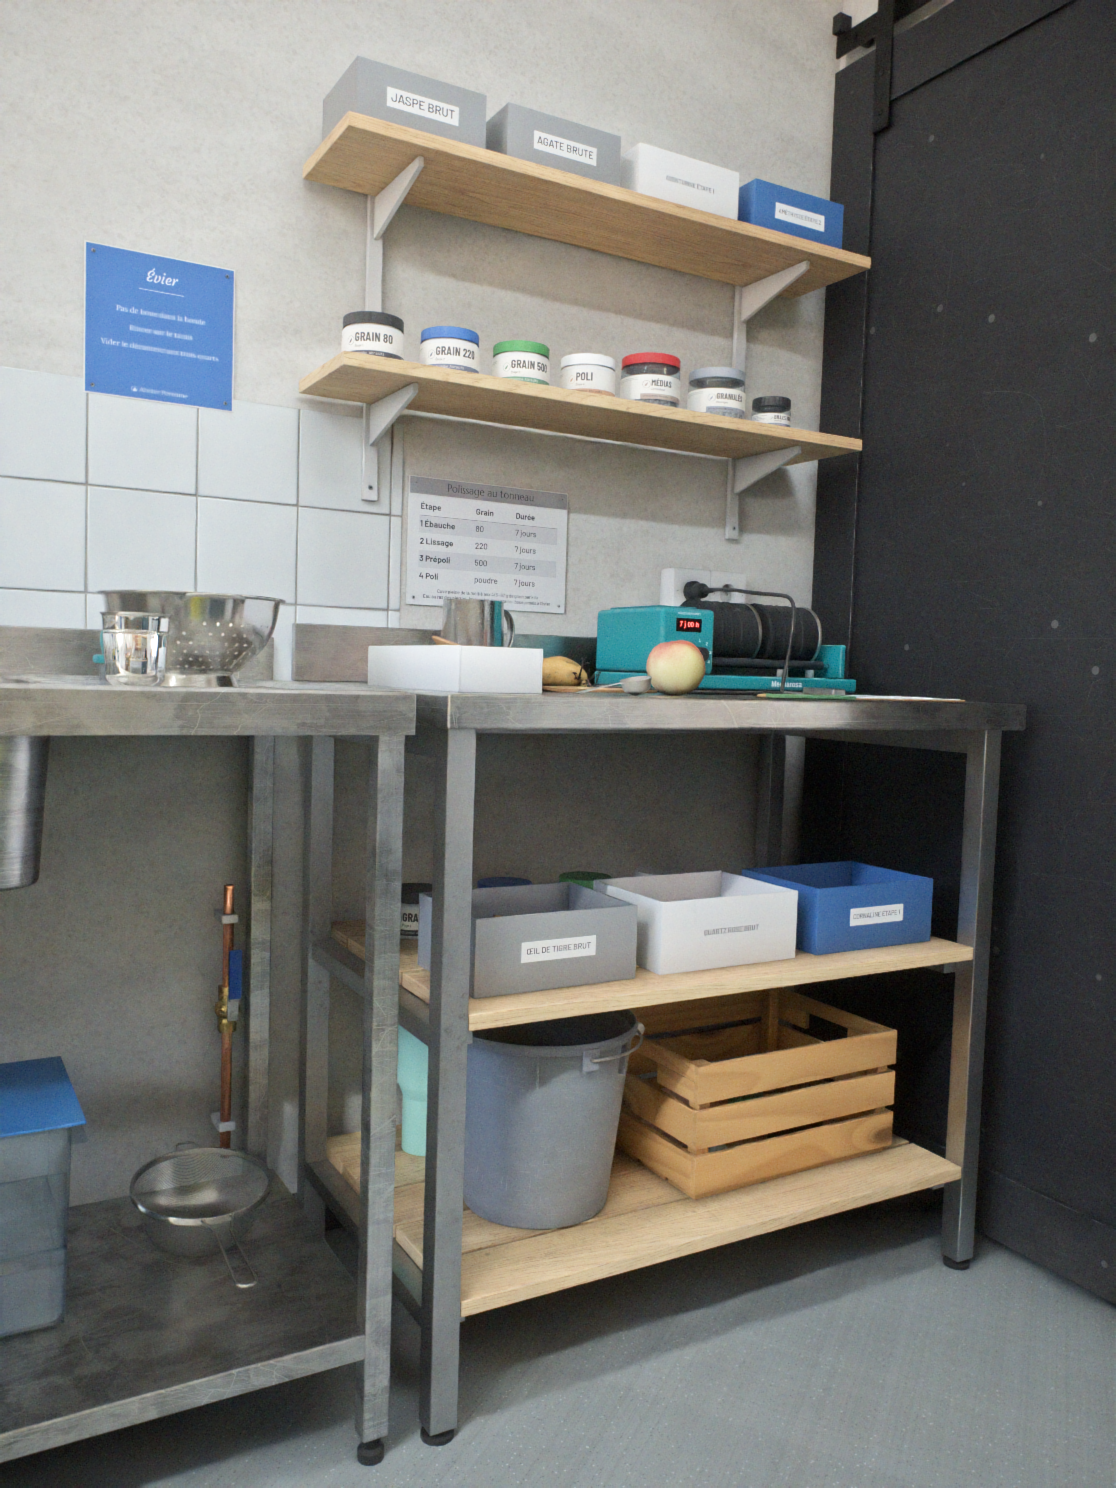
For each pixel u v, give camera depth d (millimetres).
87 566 1643
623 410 1812
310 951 1774
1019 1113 1849
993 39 1880
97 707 1118
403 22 1822
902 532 2063
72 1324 1324
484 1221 1581
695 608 1878
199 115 1679
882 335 2104
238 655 1365
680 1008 1986
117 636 1194
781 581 2281
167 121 1658
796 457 2147
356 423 1825
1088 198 1739
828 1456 1378
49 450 1607
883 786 2104
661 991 1495
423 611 1907
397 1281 1470
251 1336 1312
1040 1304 1731
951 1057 1828
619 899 1571
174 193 1670
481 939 1423
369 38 1797
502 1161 1552
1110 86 1707
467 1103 1577
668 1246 1530
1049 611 1799
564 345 2004
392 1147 1321
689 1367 1545
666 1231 1569
